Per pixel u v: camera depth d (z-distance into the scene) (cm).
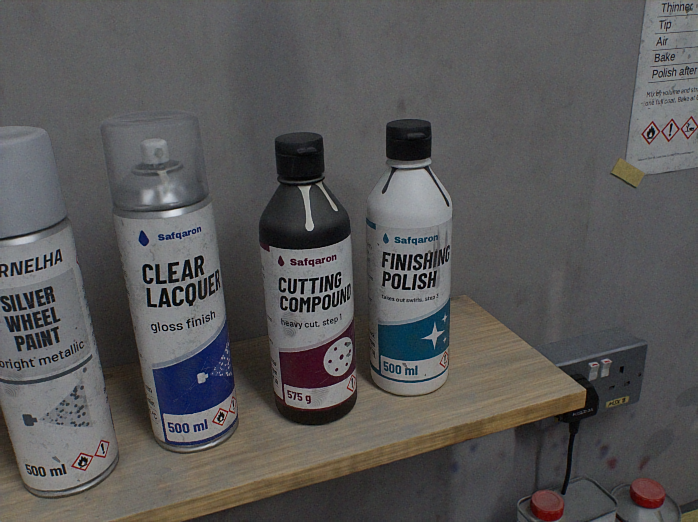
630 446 90.3
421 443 49.2
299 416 49.9
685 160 75.1
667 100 71.1
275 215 44.8
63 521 42.1
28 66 49.0
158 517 43.3
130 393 55.4
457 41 60.3
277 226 44.5
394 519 79.3
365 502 76.6
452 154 64.3
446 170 64.7
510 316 74.3
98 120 52.0
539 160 68.2
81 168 52.8
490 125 64.7
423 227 47.5
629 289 79.5
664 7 66.8
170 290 42.8
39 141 37.4
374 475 75.6
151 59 51.8
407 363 51.8
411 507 79.6
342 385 49.6
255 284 61.8
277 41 54.7
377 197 48.5
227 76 54.3
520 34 62.3
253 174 58.0
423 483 78.8
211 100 54.5
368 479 75.5
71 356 41.3
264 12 53.5
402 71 59.5
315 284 45.5
